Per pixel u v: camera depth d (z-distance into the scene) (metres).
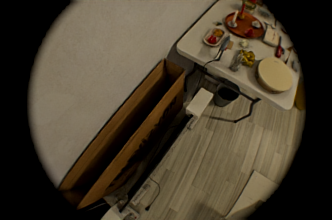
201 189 1.078
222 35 0.724
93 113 0.545
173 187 1.113
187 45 0.731
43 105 0.331
